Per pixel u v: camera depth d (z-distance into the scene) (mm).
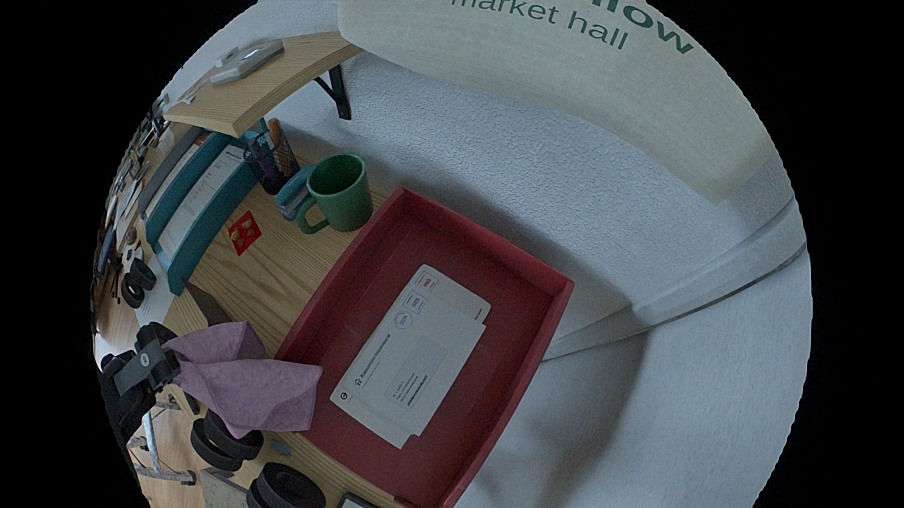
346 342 349
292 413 304
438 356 350
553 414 563
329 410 323
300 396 316
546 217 331
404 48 116
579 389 518
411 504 295
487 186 340
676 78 59
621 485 241
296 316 356
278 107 357
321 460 306
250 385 205
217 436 219
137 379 50
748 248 142
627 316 376
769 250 116
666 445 214
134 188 392
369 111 303
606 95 97
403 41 111
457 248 397
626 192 225
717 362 197
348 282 366
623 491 231
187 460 780
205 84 160
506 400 325
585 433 400
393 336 352
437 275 382
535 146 245
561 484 362
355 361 342
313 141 427
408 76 227
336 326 354
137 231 368
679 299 271
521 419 728
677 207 194
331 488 296
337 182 374
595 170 228
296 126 399
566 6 58
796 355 66
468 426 332
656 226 232
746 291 178
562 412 529
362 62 222
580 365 578
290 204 385
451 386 345
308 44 163
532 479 456
